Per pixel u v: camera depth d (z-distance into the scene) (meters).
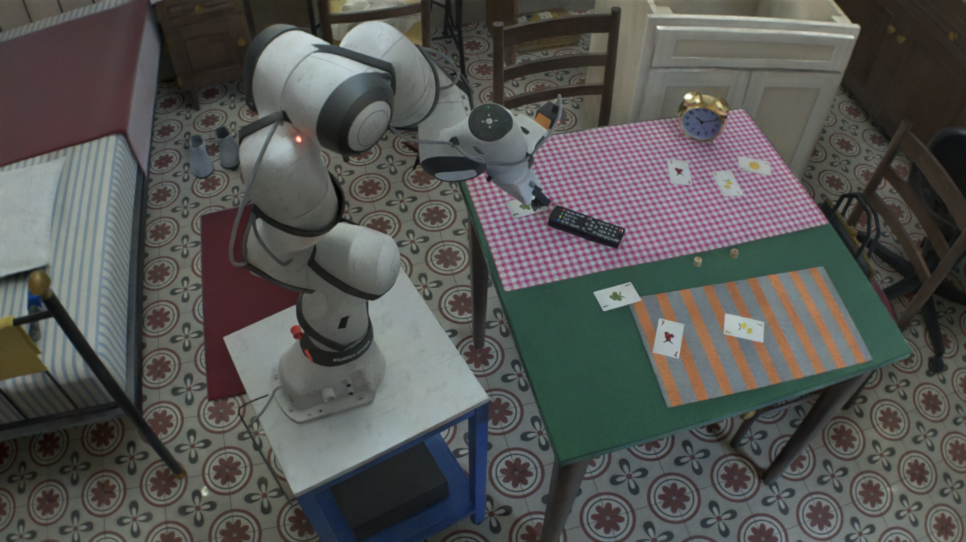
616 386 1.320
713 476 2.000
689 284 1.467
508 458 2.033
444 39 3.271
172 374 2.167
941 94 2.446
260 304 2.333
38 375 1.543
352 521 1.655
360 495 1.696
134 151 2.134
